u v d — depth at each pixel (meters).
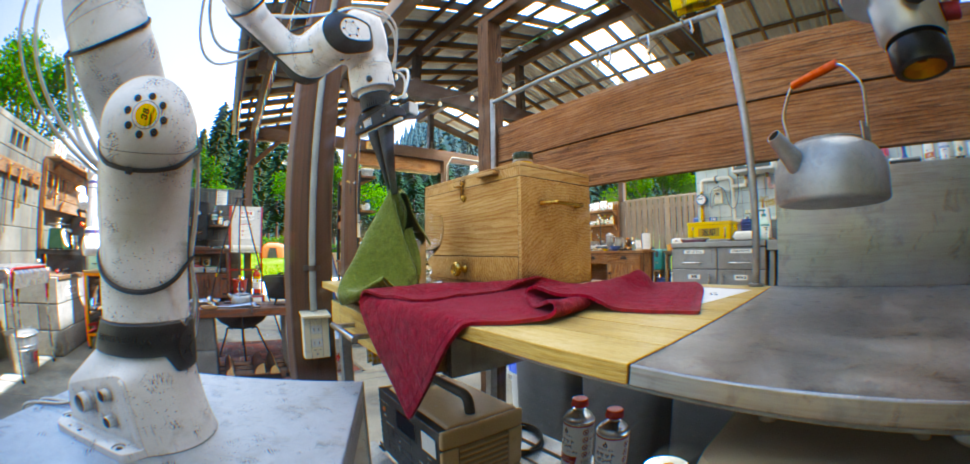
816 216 0.489
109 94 0.273
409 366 0.450
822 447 0.179
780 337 0.240
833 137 0.275
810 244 0.497
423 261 0.726
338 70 0.995
